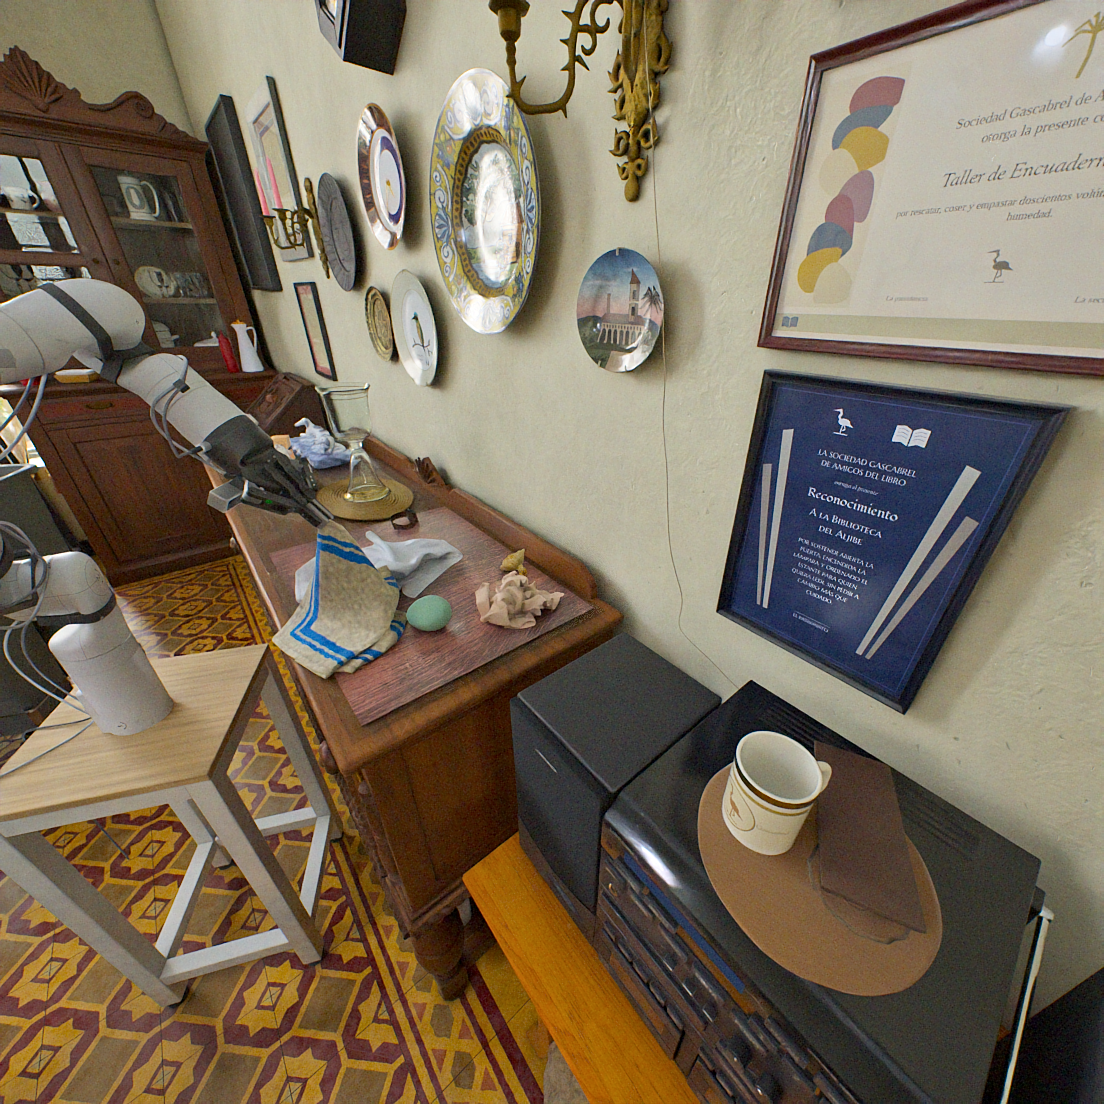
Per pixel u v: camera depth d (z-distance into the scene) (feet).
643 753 1.556
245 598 7.907
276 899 3.081
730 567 2.066
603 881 1.608
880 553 1.576
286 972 3.568
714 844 1.301
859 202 1.324
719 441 1.964
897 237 1.286
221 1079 3.078
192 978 3.527
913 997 1.025
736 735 1.634
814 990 1.037
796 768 1.314
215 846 4.002
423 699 2.115
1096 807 1.377
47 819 2.307
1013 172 1.089
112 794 2.329
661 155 1.766
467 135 2.418
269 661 3.320
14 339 1.543
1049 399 1.188
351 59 2.766
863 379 1.461
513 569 3.013
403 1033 3.283
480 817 2.731
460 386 3.537
